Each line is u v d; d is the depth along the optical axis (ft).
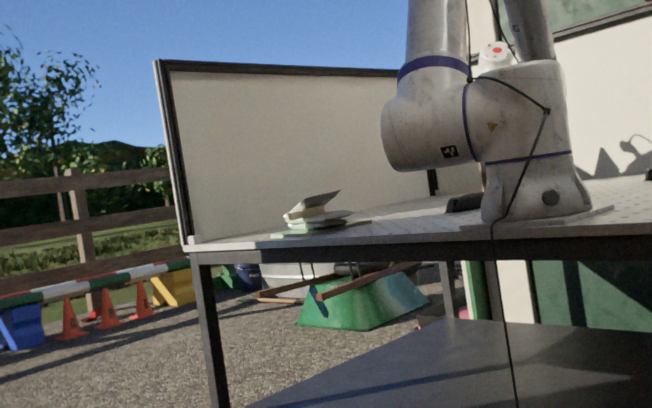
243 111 6.932
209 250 5.953
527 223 3.687
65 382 11.740
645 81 7.127
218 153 6.654
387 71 8.614
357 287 12.517
